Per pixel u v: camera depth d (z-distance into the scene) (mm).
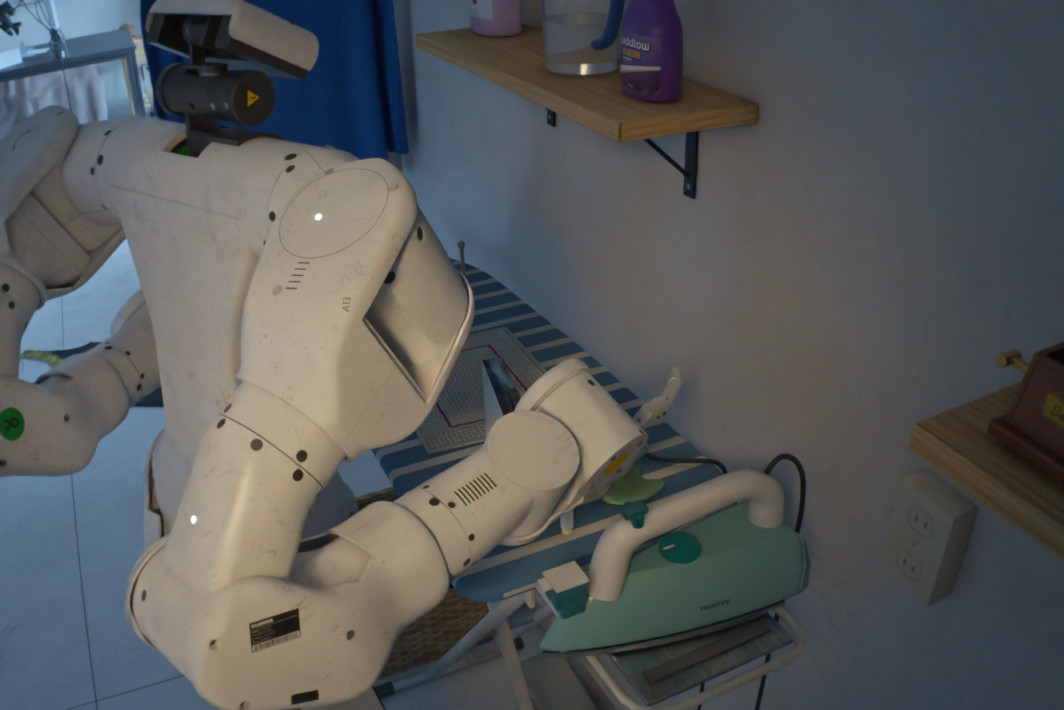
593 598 864
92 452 861
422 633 1946
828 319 987
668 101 996
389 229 595
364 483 2570
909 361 889
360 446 615
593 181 1392
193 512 579
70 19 5882
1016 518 560
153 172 769
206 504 571
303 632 577
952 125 766
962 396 835
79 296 3705
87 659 1995
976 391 817
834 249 951
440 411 1249
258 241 714
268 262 611
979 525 848
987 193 751
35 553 2313
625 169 1298
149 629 585
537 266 1657
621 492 1081
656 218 1257
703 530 921
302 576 638
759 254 1071
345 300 570
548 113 1456
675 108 981
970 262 788
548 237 1586
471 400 1271
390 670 1958
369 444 623
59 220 863
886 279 891
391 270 611
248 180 707
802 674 1190
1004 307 764
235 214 715
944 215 802
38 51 5076
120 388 920
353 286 575
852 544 1037
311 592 584
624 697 838
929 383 871
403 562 659
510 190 1683
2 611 2120
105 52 4822
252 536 566
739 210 1084
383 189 615
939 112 775
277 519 575
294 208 634
